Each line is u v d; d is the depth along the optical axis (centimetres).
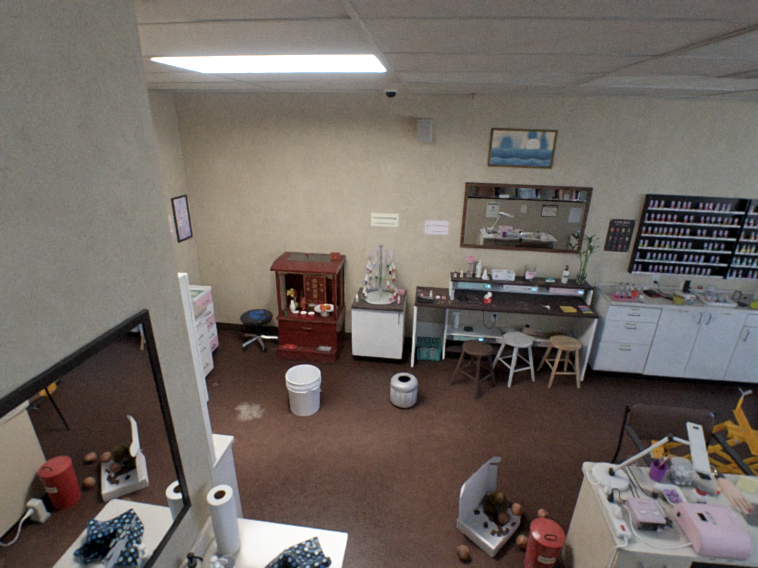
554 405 376.8
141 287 112.7
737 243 384.5
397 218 426.8
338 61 204.3
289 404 372.1
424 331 469.0
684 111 357.3
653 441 319.0
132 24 101.9
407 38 151.2
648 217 393.5
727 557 162.4
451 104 380.9
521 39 146.7
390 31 141.2
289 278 463.6
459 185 406.7
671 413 247.0
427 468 304.2
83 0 86.8
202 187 442.3
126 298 107.1
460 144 392.7
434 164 402.5
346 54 184.3
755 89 259.2
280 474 296.2
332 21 128.4
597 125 371.0
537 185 395.0
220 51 182.7
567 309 392.3
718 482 189.0
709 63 178.0
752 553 164.7
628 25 123.2
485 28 133.2
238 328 502.0
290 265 418.2
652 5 102.7
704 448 174.7
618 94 335.0
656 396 390.9
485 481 267.7
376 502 275.3
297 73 255.6
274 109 403.0
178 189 428.2
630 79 242.2
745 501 179.2
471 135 388.4
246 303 488.1
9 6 71.3
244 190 437.4
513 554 241.6
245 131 414.5
